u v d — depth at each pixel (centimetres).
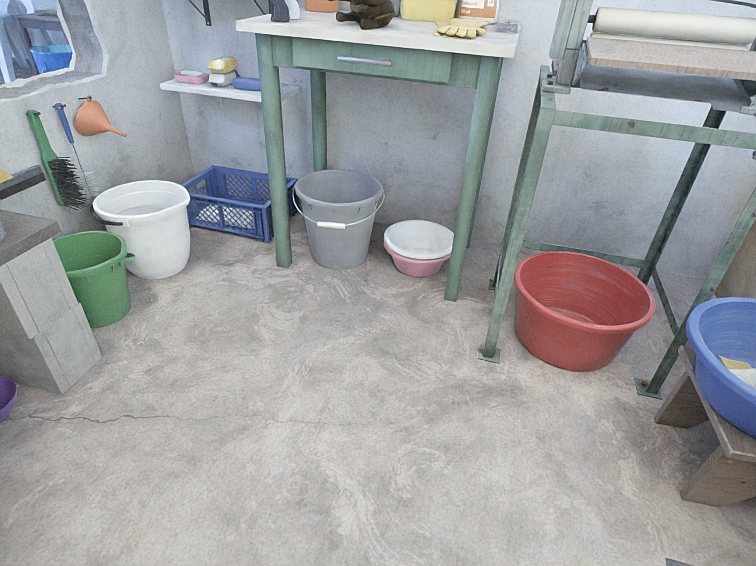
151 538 90.6
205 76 171.9
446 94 165.2
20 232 102.0
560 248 154.0
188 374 125.3
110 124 151.2
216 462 104.5
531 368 133.5
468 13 142.9
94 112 148.1
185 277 161.4
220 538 91.2
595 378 131.5
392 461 106.9
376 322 146.8
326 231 158.9
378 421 115.8
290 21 127.0
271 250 178.4
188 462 104.2
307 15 140.2
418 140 176.8
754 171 152.9
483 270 174.3
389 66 120.9
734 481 96.3
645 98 149.9
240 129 194.1
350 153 186.9
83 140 153.0
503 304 124.5
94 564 86.4
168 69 184.1
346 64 123.5
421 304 155.5
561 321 120.9
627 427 118.1
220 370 127.1
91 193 160.0
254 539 91.4
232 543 90.6
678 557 92.6
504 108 162.7
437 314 151.5
